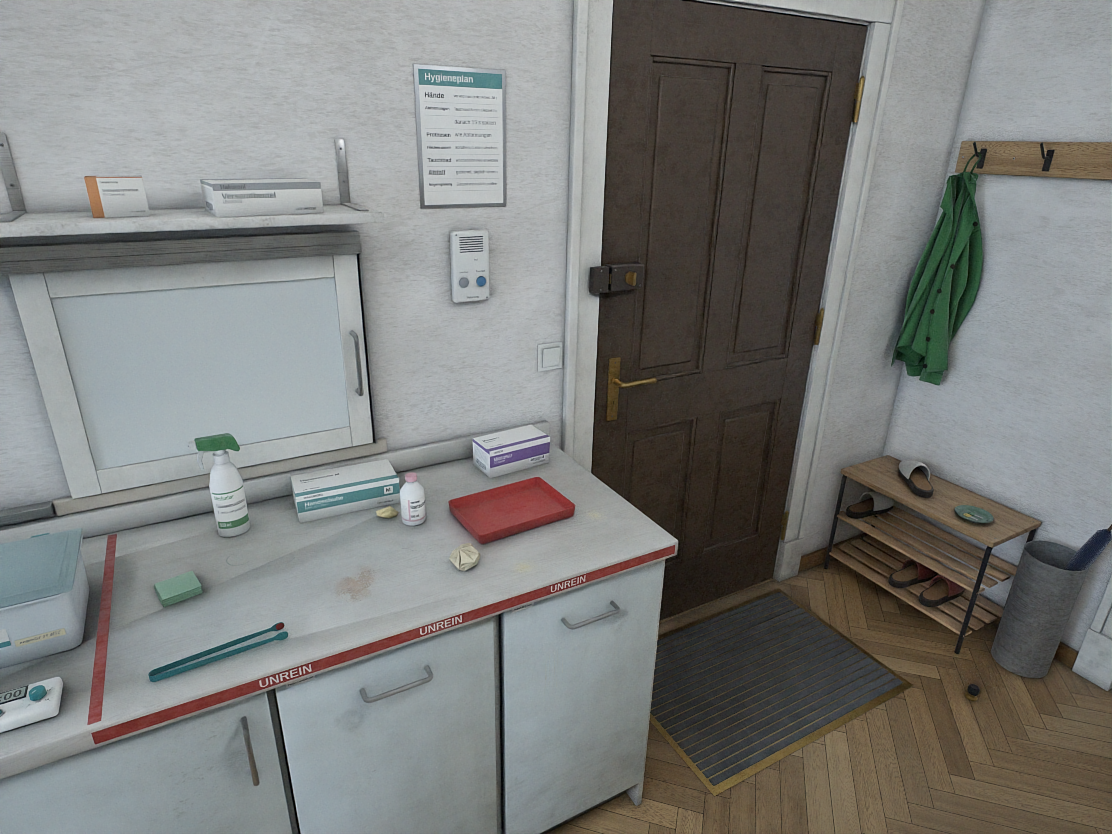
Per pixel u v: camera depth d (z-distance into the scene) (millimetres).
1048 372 2354
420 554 1467
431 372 1796
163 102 1321
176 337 1458
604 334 2029
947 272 2448
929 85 2339
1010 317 2433
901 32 2193
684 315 2162
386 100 1515
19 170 1252
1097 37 2079
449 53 1546
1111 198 2116
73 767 1051
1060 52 2169
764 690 2309
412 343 1742
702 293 2179
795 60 2026
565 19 1648
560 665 1516
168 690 1096
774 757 2057
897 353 2724
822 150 2201
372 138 1528
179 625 1242
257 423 1604
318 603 1307
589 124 1755
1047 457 2402
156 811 1148
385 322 1688
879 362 2746
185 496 1576
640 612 1588
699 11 1816
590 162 1793
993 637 2582
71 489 1451
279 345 1567
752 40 1928
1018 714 2232
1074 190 2198
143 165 1340
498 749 1541
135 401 1461
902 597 2661
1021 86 2281
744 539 2717
